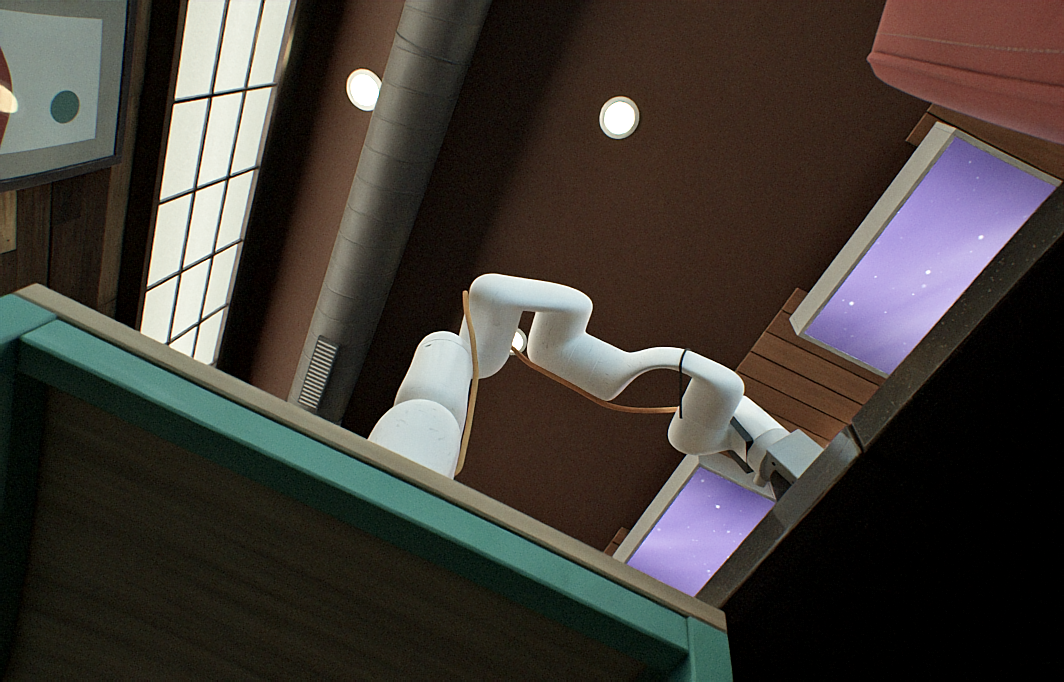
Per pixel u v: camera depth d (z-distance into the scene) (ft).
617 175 8.742
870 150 8.133
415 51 7.356
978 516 1.519
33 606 1.557
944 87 1.187
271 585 1.392
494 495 11.706
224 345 10.573
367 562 1.313
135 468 1.293
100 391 1.100
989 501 1.496
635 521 11.459
